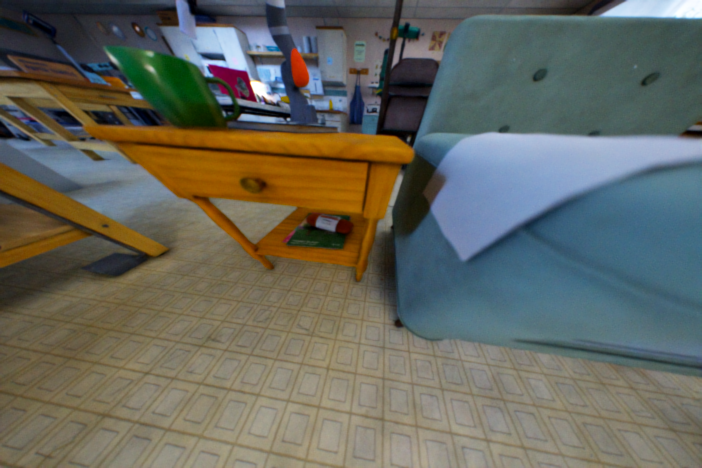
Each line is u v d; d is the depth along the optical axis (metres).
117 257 0.567
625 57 0.339
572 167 0.088
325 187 0.219
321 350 0.399
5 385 0.320
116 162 1.787
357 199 0.230
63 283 0.514
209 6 2.313
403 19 2.305
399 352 0.405
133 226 0.793
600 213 0.071
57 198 0.401
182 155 0.207
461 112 0.436
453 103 0.425
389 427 0.302
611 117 0.404
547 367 0.395
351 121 3.443
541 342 0.220
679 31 0.310
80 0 2.363
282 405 0.318
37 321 0.419
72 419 0.289
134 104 1.680
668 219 0.056
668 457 0.290
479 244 0.132
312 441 0.284
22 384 0.323
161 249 0.629
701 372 0.222
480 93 0.405
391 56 0.510
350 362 0.382
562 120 0.420
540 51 0.348
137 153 0.218
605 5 1.697
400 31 1.882
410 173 0.502
